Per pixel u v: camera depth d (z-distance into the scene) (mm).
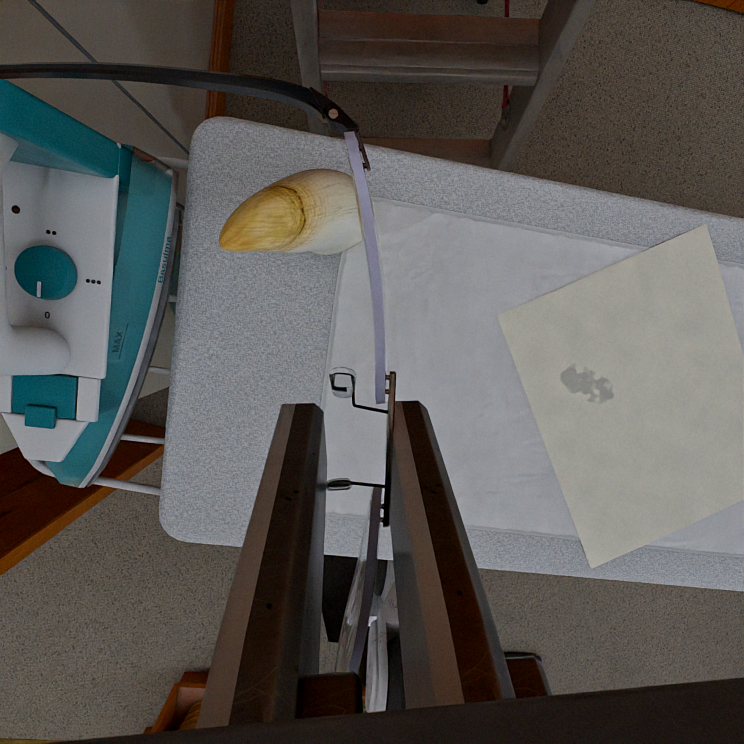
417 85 1164
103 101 658
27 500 733
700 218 383
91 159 269
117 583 1281
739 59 1235
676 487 417
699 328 396
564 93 1203
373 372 374
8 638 1274
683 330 394
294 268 356
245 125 339
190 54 926
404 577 66
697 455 414
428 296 369
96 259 296
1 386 301
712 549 432
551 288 378
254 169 343
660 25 1201
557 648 1456
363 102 1157
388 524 82
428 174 356
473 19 664
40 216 289
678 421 406
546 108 1204
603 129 1227
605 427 400
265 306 359
